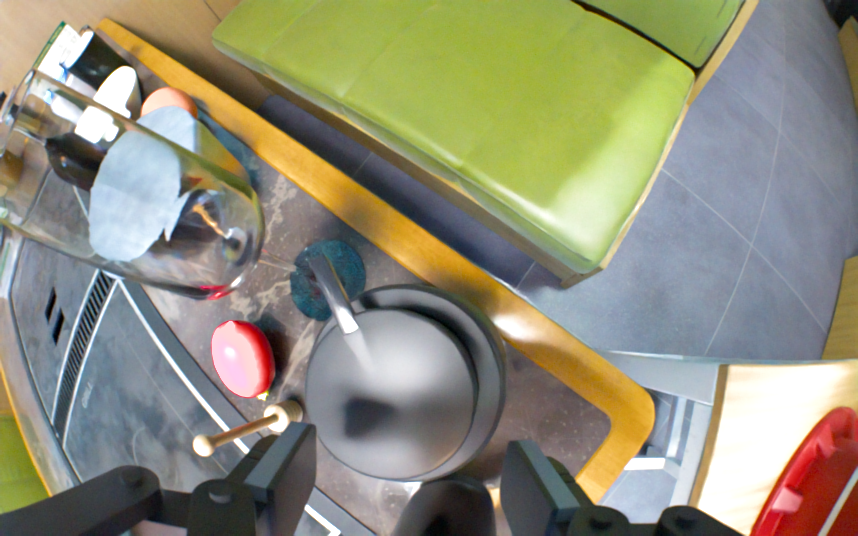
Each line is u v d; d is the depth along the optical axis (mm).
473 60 663
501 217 655
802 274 850
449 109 650
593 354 241
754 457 178
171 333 285
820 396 172
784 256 877
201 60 894
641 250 964
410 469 116
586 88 616
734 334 868
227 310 284
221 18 848
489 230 1034
